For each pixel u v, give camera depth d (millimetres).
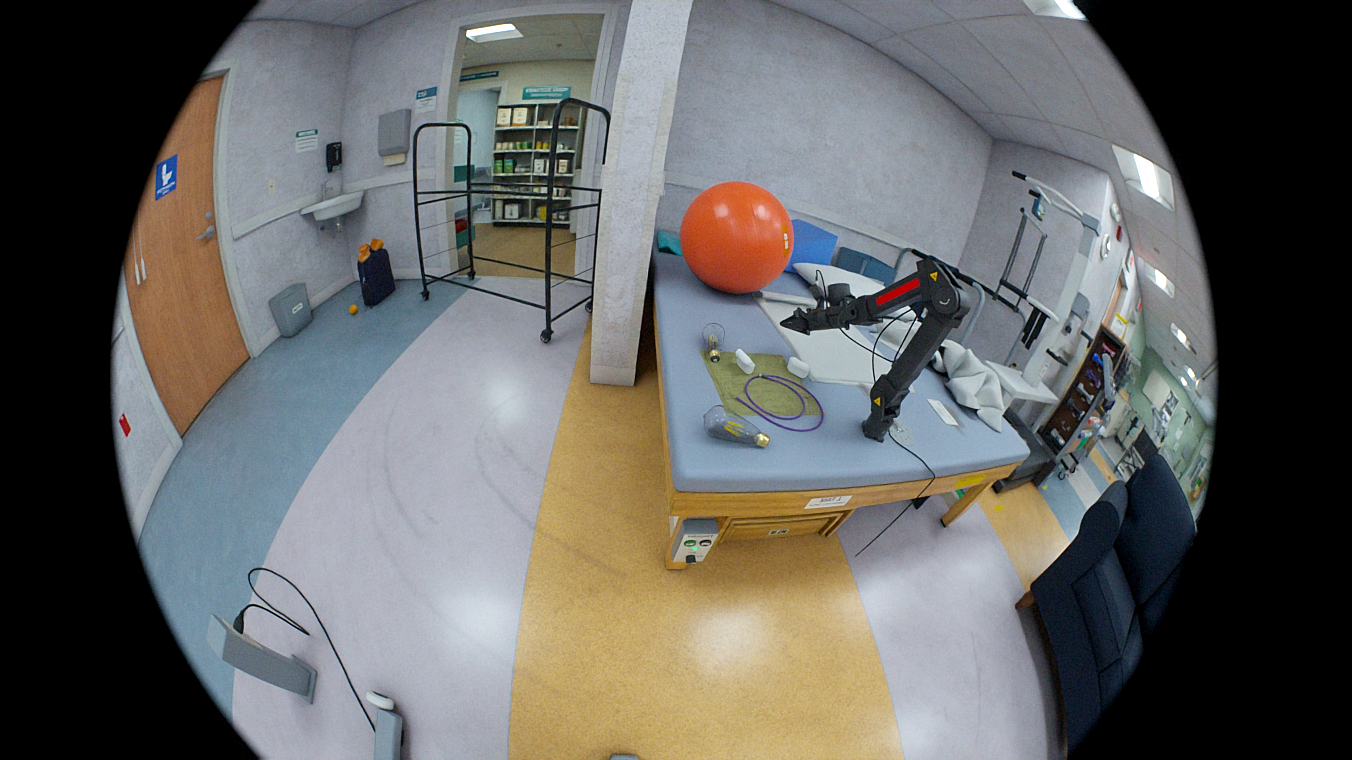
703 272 1166
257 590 327
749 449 609
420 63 1252
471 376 1429
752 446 617
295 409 958
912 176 2002
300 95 709
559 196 3931
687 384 750
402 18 909
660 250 1681
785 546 979
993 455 693
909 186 2059
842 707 522
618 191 1057
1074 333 1307
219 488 445
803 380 847
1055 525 978
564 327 1933
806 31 1363
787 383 819
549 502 996
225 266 684
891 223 2275
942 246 2370
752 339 995
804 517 916
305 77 640
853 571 902
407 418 1135
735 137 1917
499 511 926
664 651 674
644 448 1262
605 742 449
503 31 1936
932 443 701
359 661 396
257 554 415
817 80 1612
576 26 1972
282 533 538
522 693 512
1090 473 1432
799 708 538
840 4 975
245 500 514
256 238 906
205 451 480
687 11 657
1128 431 1952
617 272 1241
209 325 636
